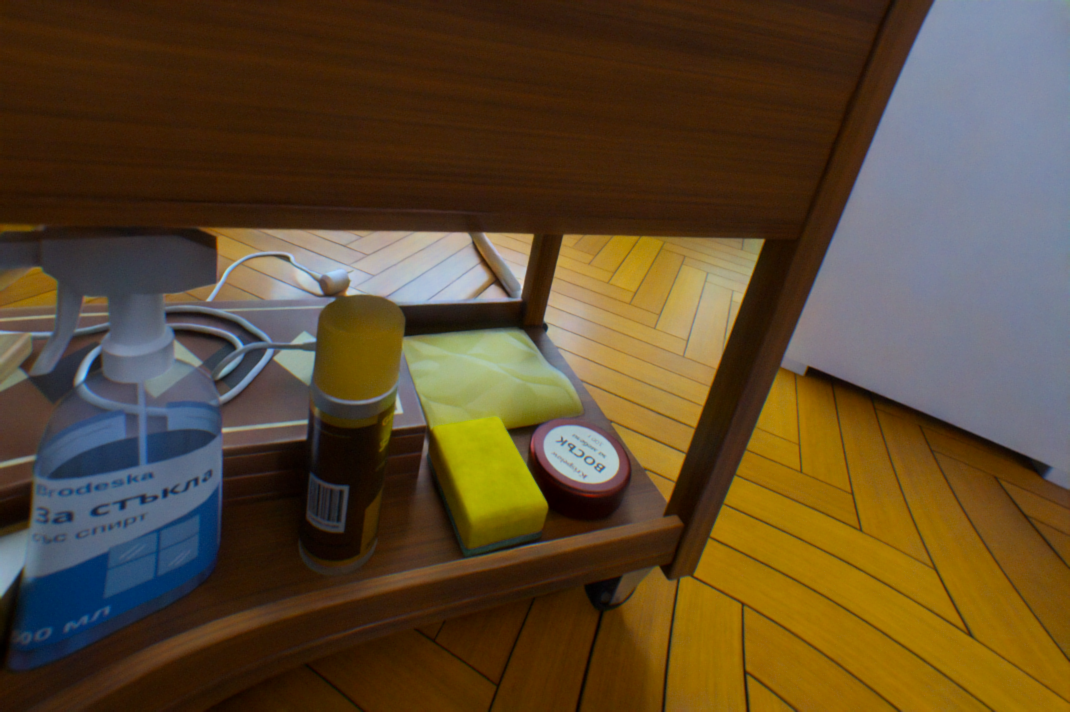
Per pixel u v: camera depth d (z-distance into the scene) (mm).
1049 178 781
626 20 281
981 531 736
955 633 606
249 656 359
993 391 860
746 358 425
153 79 221
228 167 244
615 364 913
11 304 796
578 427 564
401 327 370
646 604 544
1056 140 771
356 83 248
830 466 777
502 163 288
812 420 868
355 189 267
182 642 344
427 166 275
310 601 369
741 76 319
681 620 536
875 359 922
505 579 422
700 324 1094
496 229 302
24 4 202
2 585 358
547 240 743
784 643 541
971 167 810
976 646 604
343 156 259
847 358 943
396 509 478
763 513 676
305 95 243
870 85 351
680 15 291
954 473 821
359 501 398
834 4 322
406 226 283
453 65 260
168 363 335
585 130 298
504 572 419
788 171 361
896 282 884
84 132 220
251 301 619
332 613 372
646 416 806
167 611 384
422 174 275
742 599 569
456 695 451
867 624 582
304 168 255
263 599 395
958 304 852
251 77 233
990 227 816
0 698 359
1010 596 667
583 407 645
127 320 312
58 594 348
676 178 332
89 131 221
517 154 289
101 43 211
